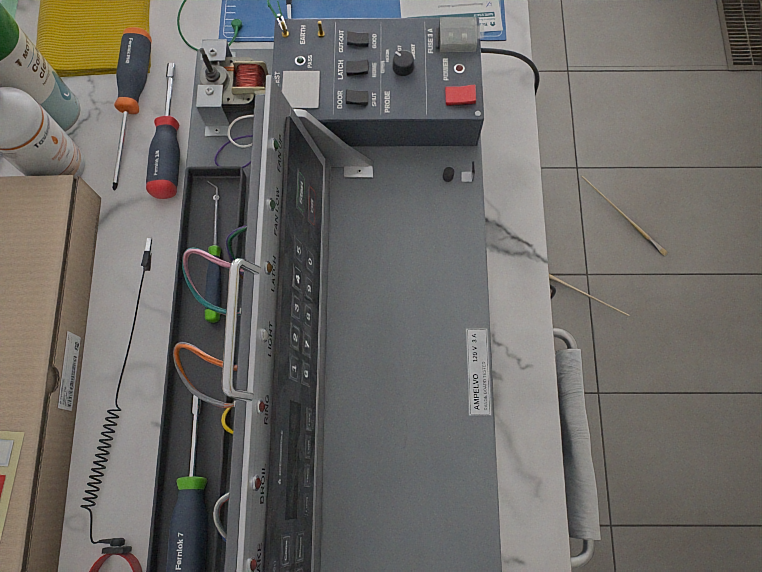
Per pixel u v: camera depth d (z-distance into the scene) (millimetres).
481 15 828
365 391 674
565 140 1808
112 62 806
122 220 753
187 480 622
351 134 729
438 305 700
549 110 1836
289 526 536
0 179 703
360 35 725
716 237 1722
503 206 755
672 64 1876
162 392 696
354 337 691
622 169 1781
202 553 608
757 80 1859
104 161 775
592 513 755
